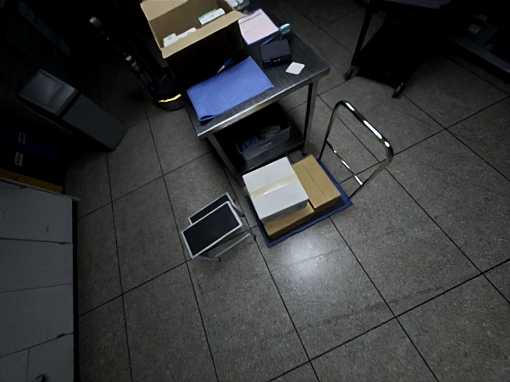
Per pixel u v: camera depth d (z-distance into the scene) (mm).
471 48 1705
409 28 1868
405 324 1201
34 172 2031
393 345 1175
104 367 1449
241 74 1053
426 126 1659
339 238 1462
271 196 1039
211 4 1168
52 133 2411
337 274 1375
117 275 1708
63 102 1760
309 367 1214
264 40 1131
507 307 1139
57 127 2378
